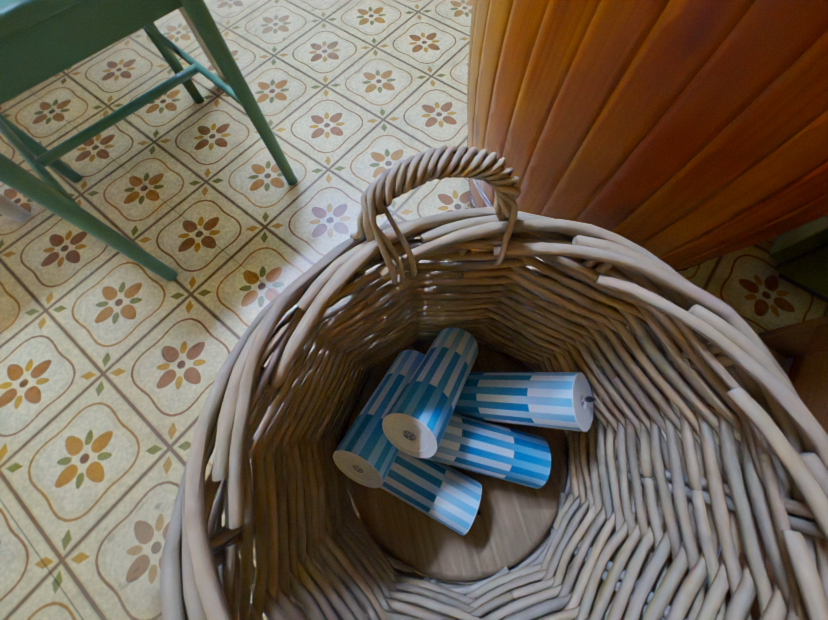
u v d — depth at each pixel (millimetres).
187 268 768
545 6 307
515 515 529
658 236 427
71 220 549
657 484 366
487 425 507
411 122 927
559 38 311
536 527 522
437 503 472
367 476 433
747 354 260
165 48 820
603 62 294
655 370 352
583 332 422
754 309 716
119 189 853
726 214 364
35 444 634
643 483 388
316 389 404
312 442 446
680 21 244
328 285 276
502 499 537
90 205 836
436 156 234
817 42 220
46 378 679
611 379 416
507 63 382
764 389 257
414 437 408
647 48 267
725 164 308
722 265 755
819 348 552
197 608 207
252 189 848
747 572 277
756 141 282
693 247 441
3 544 575
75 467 618
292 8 1124
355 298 348
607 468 464
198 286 751
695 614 305
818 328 578
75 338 709
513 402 460
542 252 304
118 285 754
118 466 618
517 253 310
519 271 388
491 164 251
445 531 522
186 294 744
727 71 251
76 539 577
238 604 264
